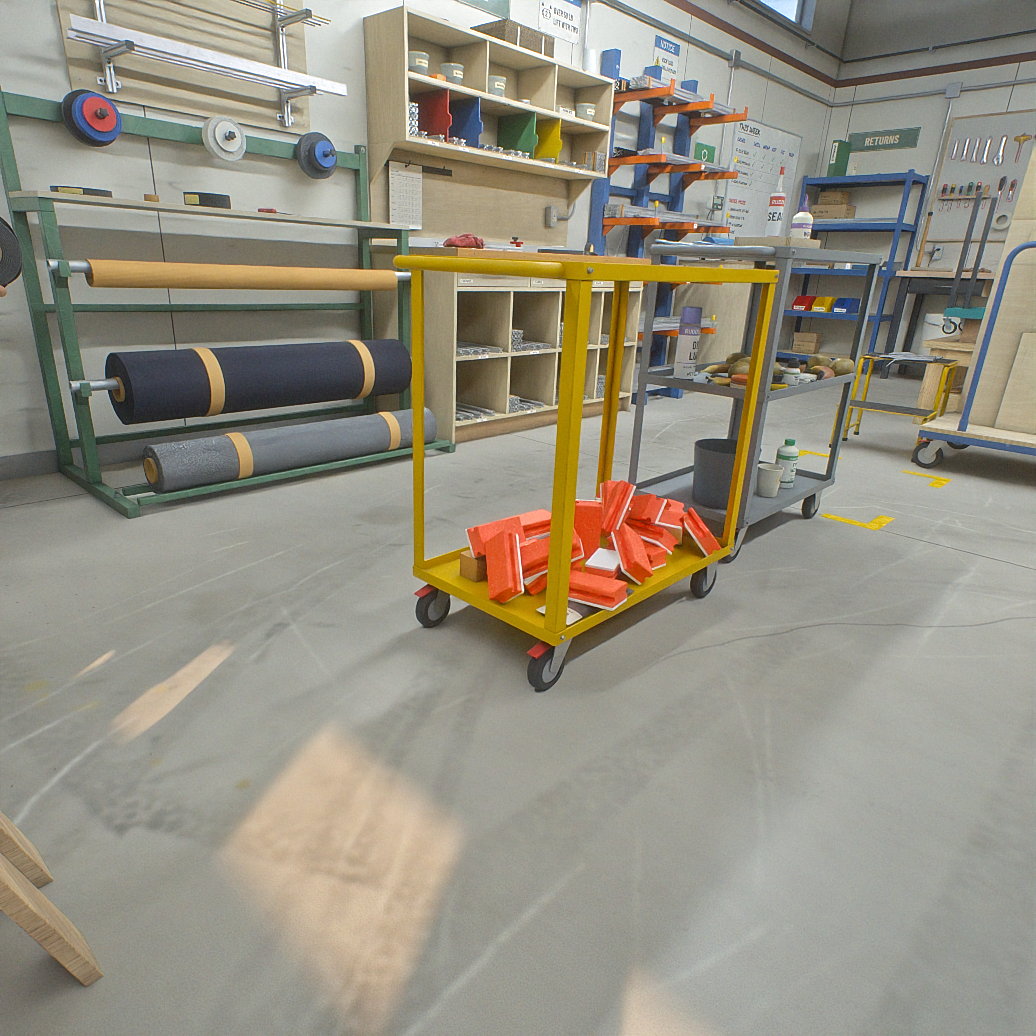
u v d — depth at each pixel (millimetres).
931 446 3365
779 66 5809
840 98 6595
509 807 1182
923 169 6276
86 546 2121
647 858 1094
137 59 2613
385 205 3499
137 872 1036
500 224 4070
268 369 2754
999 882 1090
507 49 3490
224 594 1864
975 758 1364
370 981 895
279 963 913
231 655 1587
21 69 2408
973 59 5902
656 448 3574
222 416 3196
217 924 961
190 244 2914
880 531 2544
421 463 1600
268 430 2686
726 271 1522
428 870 1055
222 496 2597
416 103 3424
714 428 4083
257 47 2892
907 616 1915
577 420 1286
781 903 1031
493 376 3643
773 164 6136
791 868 1091
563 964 926
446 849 1093
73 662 1538
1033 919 1032
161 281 2471
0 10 2337
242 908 985
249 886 1019
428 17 3105
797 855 1115
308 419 3509
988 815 1222
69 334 2376
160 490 2428
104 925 956
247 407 2771
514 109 3645
